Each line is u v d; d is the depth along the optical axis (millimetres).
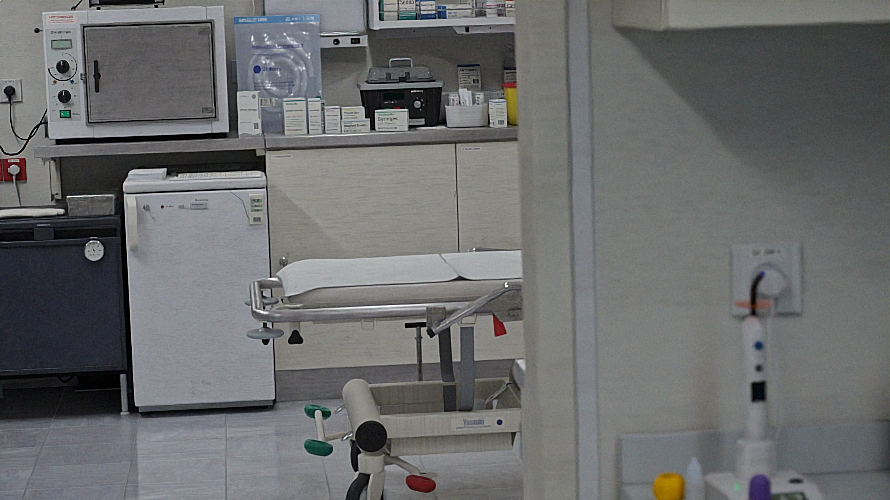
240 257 7295
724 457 2536
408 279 5782
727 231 2524
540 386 2512
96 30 7314
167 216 7252
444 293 5708
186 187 7245
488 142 7497
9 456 6809
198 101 7380
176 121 7396
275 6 7769
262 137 7417
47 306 7277
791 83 2510
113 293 7295
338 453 6701
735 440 2535
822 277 2543
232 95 7910
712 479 2398
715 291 2531
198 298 7297
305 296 5706
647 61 2489
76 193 7373
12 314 7268
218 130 7423
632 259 2516
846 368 2560
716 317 2535
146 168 7689
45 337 7289
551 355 2508
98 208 7310
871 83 2520
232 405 7428
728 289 2533
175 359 7315
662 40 2488
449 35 7946
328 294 5684
